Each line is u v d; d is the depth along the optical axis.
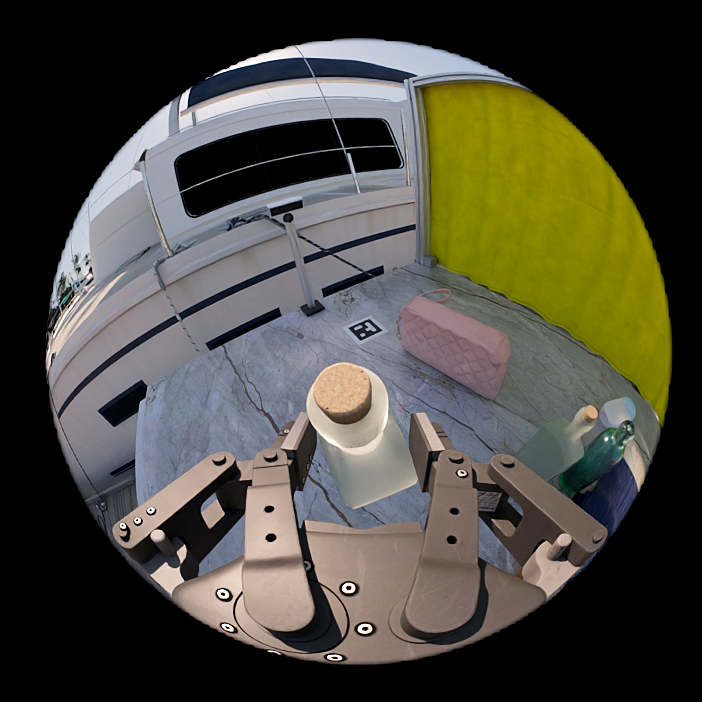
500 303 0.642
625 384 0.353
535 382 0.427
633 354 0.326
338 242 1.378
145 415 0.483
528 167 0.390
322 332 0.636
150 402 0.517
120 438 1.123
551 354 0.473
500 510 0.067
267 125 1.606
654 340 0.247
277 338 0.643
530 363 0.465
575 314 0.479
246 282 1.204
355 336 0.606
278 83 2.115
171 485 0.054
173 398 0.520
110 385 0.952
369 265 1.600
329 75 2.365
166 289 0.961
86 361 0.780
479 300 0.663
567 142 0.235
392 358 0.534
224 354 0.624
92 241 1.766
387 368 0.515
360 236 1.433
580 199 0.314
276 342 0.631
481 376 0.377
